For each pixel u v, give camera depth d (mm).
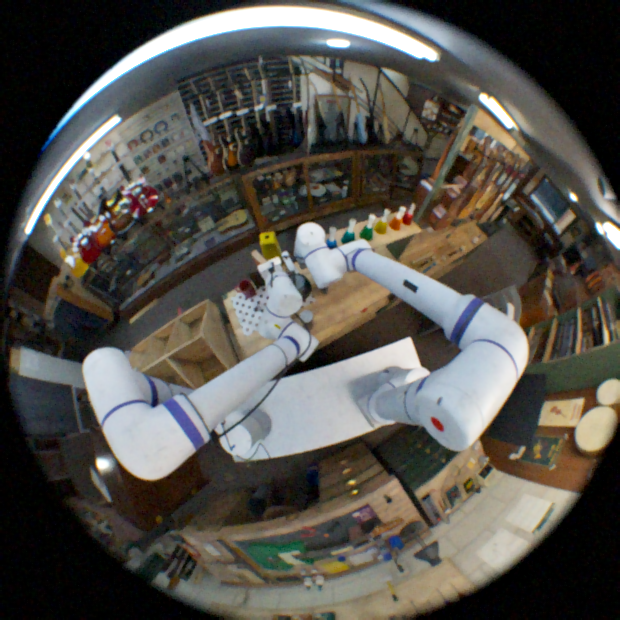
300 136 1336
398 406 372
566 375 453
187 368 825
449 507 526
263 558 378
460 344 285
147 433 158
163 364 730
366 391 940
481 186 610
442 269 2044
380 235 815
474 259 2283
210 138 1039
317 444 837
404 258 1390
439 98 1730
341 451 1345
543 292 1129
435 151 3307
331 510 601
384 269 471
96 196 1028
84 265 891
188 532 421
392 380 755
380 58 443
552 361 608
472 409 147
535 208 2075
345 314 1024
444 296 323
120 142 723
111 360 190
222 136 944
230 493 1107
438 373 250
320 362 1743
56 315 628
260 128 1057
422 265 1346
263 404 906
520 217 2528
